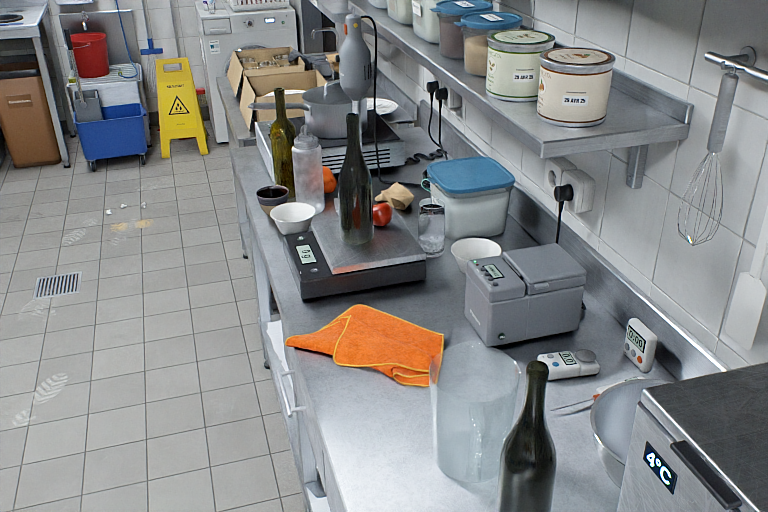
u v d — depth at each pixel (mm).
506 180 1889
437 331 1580
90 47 4755
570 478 1214
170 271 3610
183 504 2342
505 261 1565
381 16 2168
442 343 1528
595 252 1664
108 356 3021
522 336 1528
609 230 1643
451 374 1453
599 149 1300
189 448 2556
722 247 1301
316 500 2062
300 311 1654
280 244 1930
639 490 790
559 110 1315
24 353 3047
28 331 3184
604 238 1668
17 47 4984
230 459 2508
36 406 2760
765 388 757
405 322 1607
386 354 1477
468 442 1289
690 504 706
